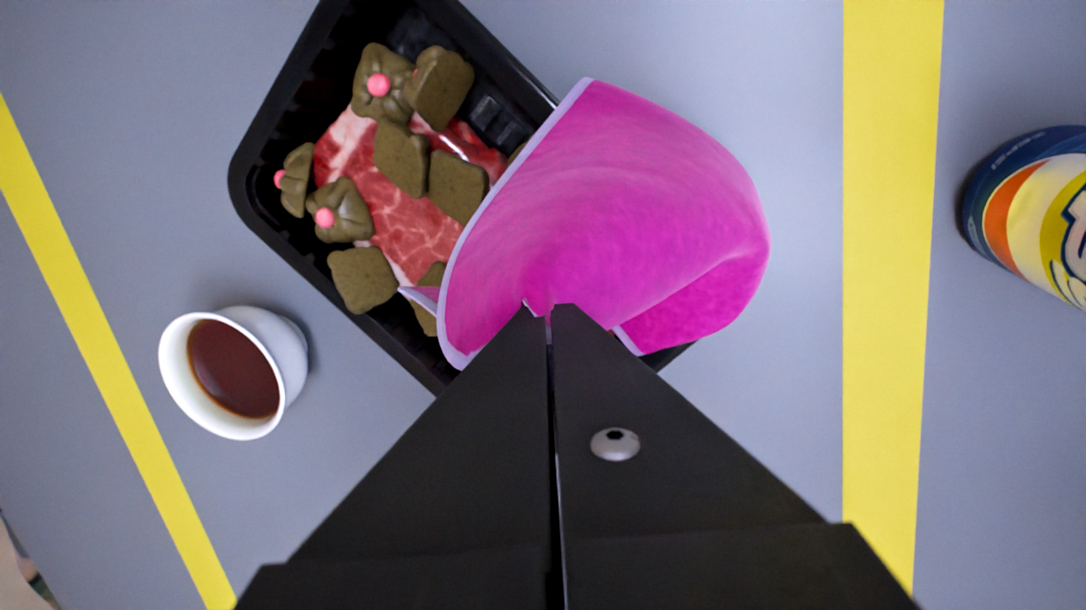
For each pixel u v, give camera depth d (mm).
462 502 59
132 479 461
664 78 266
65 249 386
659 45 261
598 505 57
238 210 295
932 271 271
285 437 405
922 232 265
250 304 369
